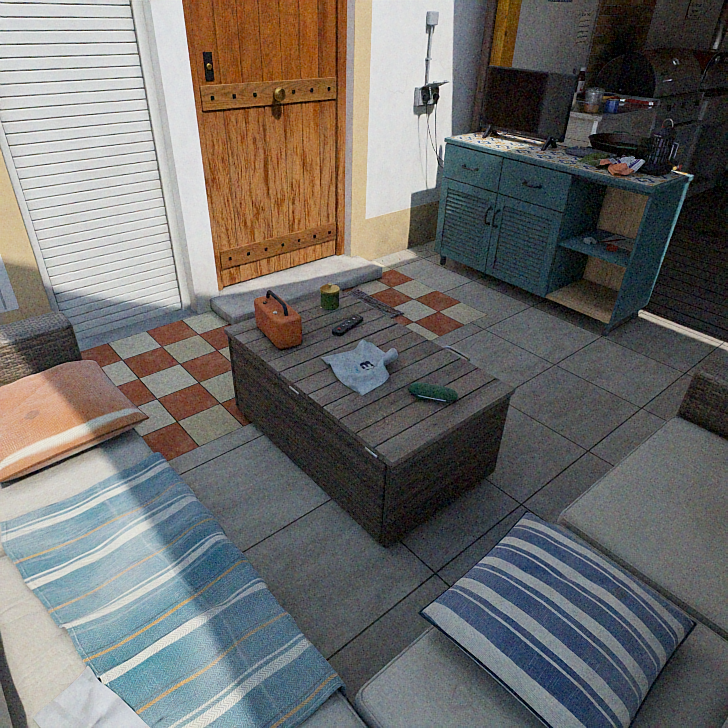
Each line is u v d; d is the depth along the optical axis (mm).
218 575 1255
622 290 2833
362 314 2273
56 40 2226
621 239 3053
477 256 3459
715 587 1278
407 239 3961
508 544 1230
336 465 1831
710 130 5340
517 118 3194
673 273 3777
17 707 1019
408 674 1092
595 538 1394
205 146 2770
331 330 2156
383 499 1680
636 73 4201
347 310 2298
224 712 1017
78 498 1431
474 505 1982
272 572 1728
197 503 1419
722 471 1597
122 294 2871
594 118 3665
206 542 1323
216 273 3129
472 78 3693
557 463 2177
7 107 2217
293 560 1767
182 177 2705
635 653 1022
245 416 2361
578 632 1032
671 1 4868
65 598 1196
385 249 3857
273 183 3135
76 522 1369
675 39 5196
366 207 3576
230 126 2826
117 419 1580
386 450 1592
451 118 3727
